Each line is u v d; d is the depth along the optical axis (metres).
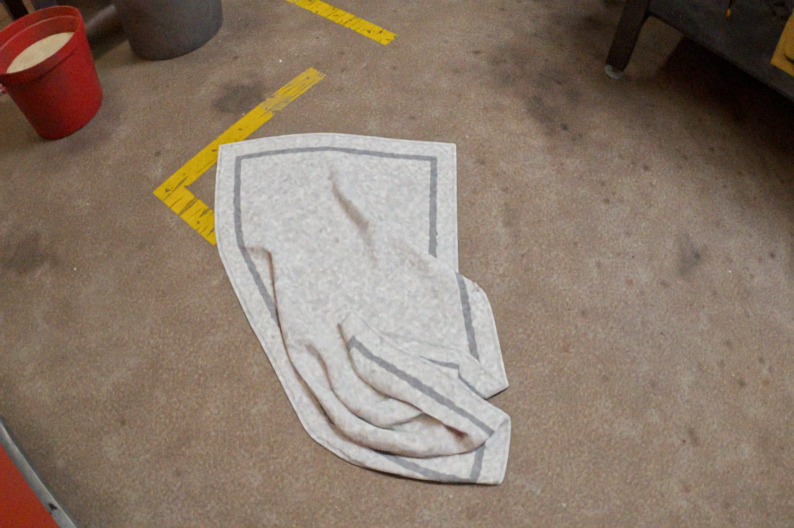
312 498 0.780
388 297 0.947
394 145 1.117
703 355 0.896
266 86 1.212
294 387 0.865
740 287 0.968
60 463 0.779
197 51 1.286
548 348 0.907
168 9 1.140
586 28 1.364
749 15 1.124
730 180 1.109
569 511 0.768
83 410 0.830
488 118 1.168
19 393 0.835
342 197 1.026
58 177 1.084
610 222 1.038
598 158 1.121
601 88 1.237
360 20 1.341
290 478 0.795
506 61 1.269
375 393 0.863
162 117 1.167
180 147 1.120
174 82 1.227
